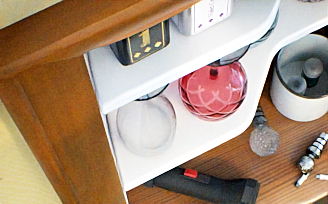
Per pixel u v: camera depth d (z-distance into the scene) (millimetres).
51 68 516
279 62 1226
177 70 716
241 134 1255
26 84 511
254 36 730
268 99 1269
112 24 483
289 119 1262
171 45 720
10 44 475
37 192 764
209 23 716
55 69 521
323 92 1263
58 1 481
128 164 961
